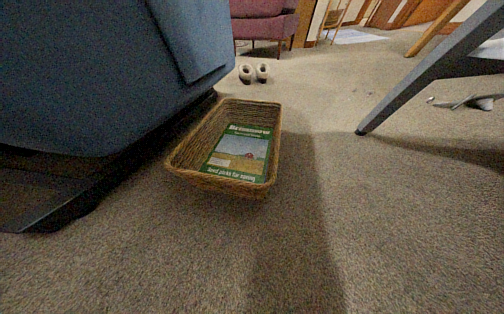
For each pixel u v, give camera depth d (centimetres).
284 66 122.1
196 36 32.7
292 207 29.4
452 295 22.1
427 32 103.4
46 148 18.9
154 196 32.1
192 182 28.9
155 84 25.9
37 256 26.1
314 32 173.6
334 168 37.1
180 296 21.0
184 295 21.0
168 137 44.2
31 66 15.6
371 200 30.6
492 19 27.0
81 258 25.2
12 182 31.1
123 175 33.8
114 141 21.7
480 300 22.1
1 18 14.6
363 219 27.8
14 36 15.0
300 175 35.5
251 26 130.7
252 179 31.4
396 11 217.5
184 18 29.0
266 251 24.0
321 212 28.6
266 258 23.4
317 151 42.1
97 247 26.0
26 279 24.4
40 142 17.8
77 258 25.2
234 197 31.3
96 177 30.7
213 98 67.9
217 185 25.2
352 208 29.3
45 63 16.1
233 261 23.2
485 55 28.0
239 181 20.4
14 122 15.9
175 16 27.0
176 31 27.5
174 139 47.8
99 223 28.7
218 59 43.8
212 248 24.5
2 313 22.5
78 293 22.5
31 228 25.0
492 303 22.1
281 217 27.9
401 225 27.4
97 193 30.3
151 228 27.3
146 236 26.4
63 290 23.0
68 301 22.2
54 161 41.0
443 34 146.8
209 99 64.4
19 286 24.0
